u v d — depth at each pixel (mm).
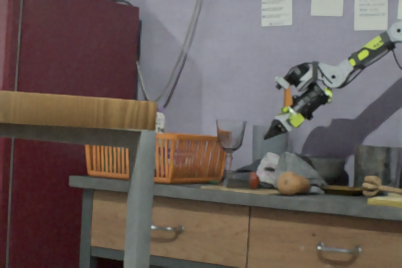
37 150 2942
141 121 1258
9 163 2846
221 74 3228
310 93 2726
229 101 3210
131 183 1272
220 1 3235
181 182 2738
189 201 2668
